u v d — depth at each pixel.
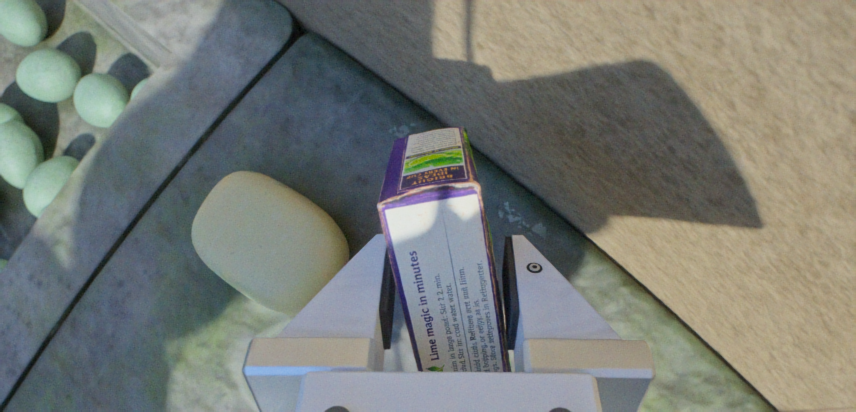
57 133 0.615
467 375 0.122
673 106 0.144
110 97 0.545
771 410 0.262
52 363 0.318
